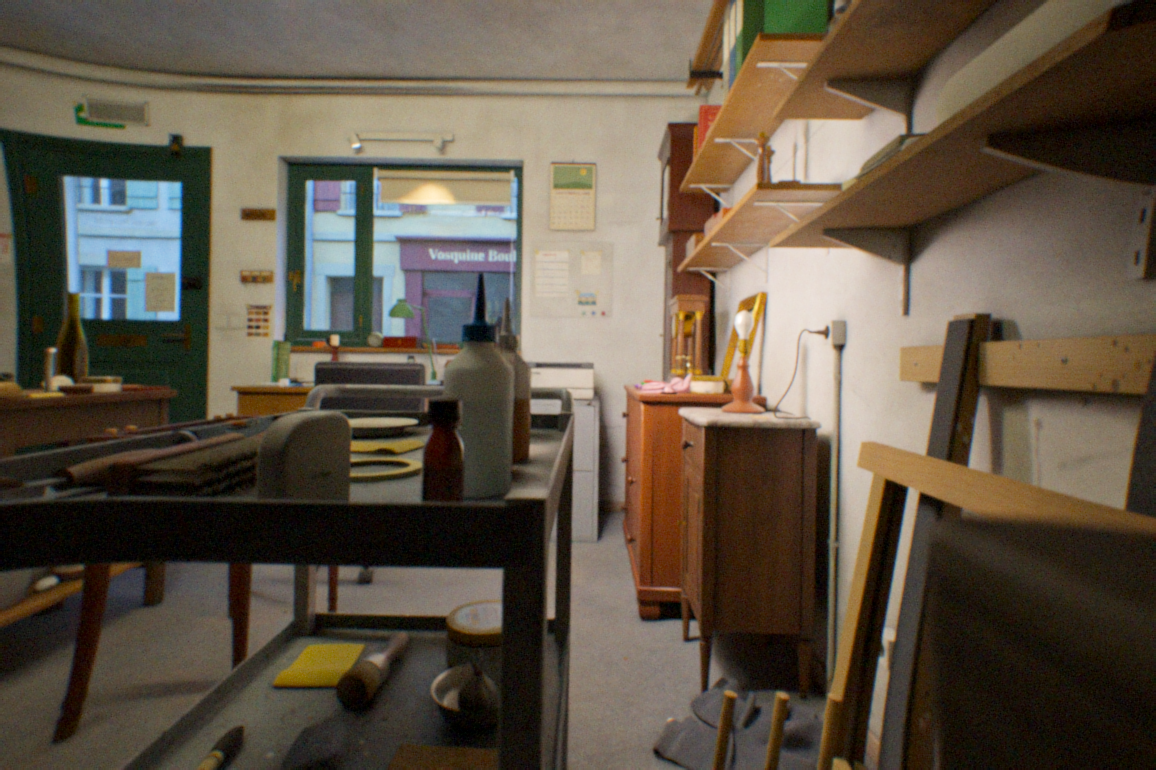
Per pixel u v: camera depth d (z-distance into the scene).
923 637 0.980
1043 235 0.897
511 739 0.353
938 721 0.094
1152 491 0.657
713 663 1.810
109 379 1.957
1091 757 0.071
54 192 3.667
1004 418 0.968
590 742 1.423
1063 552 0.078
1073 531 0.089
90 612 1.511
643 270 3.592
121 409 1.997
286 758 0.641
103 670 1.779
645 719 1.519
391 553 0.353
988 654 0.082
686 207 3.078
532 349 3.607
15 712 1.664
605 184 3.596
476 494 0.486
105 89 3.658
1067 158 0.752
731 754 1.351
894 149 0.936
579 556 2.772
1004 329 0.971
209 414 3.650
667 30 3.009
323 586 2.372
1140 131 0.751
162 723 1.515
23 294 3.658
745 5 1.793
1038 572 0.075
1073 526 0.092
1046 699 0.074
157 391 2.123
